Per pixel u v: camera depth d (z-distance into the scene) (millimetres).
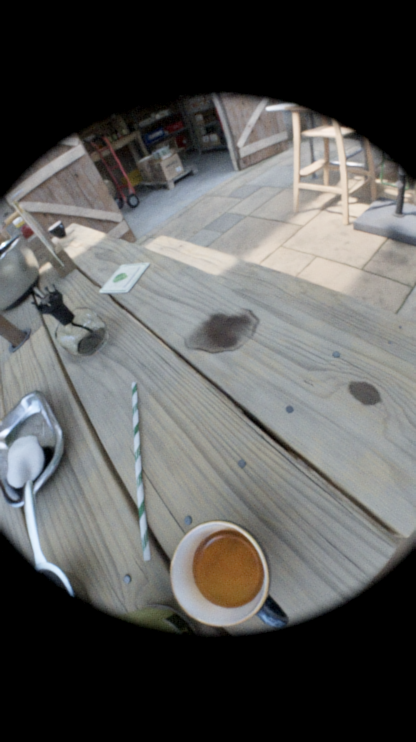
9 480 256
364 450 190
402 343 532
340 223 1586
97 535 217
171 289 410
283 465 205
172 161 3072
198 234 2118
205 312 349
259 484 203
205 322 337
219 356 295
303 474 196
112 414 297
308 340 267
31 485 225
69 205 1839
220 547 161
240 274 866
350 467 187
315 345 261
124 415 290
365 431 198
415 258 1209
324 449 201
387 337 553
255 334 296
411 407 195
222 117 2350
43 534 232
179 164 3159
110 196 2081
